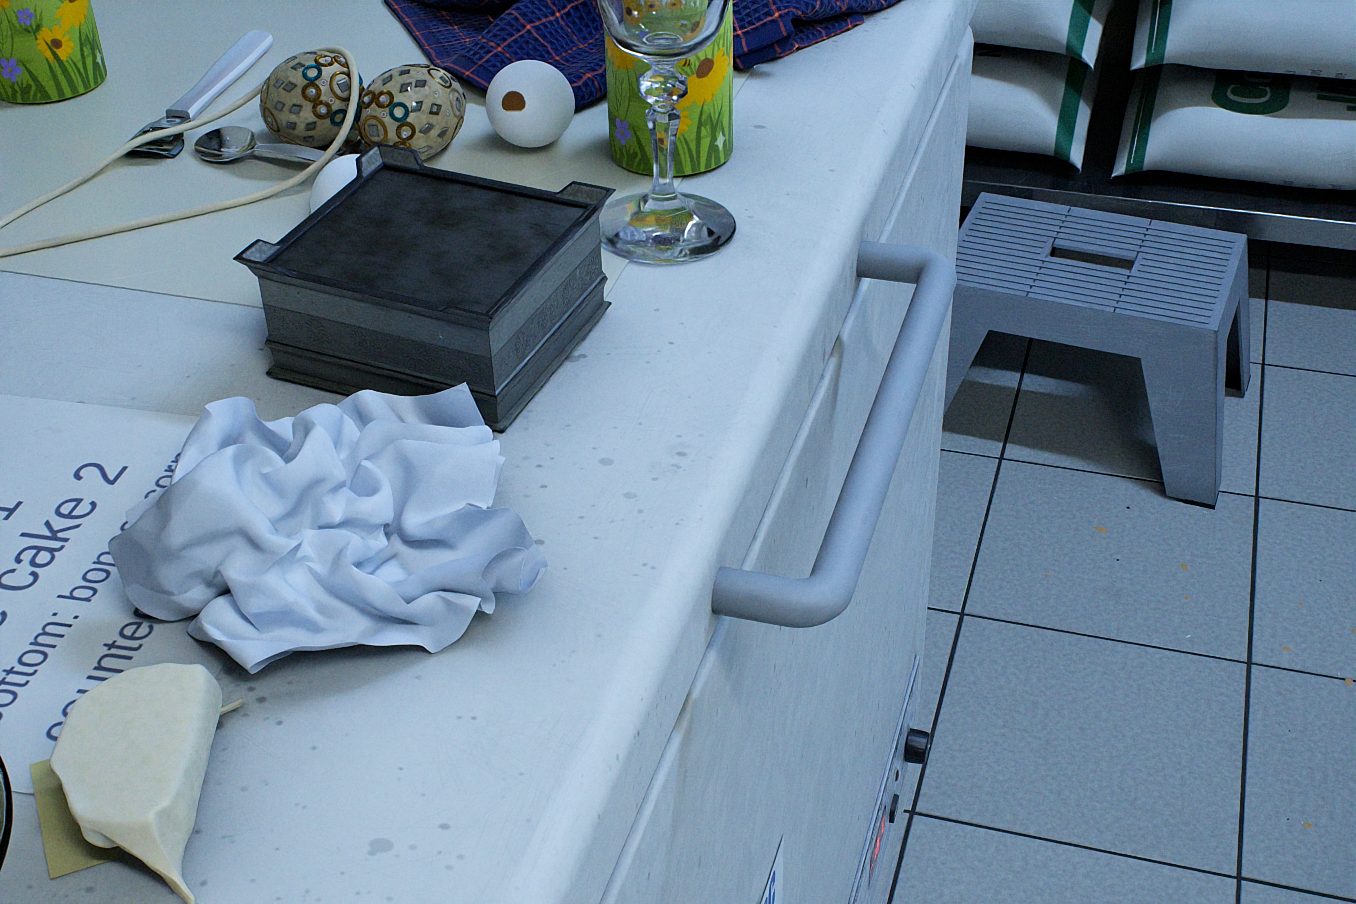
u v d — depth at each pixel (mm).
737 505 664
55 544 632
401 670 574
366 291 672
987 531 2017
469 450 616
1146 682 1806
